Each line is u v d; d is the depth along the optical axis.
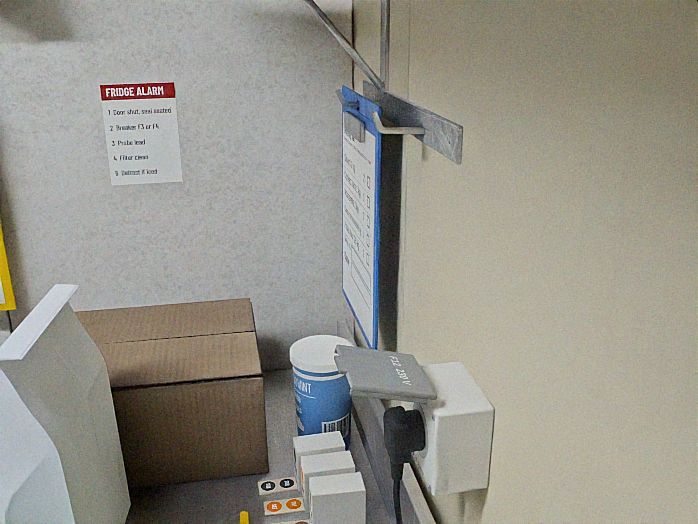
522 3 0.466
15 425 0.593
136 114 0.994
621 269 0.373
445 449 0.574
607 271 0.387
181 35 0.970
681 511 0.332
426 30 0.678
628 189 0.360
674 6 0.311
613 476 0.394
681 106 0.313
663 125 0.327
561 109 0.425
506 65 0.500
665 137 0.326
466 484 0.591
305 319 1.162
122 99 0.983
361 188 0.882
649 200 0.343
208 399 0.843
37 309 0.673
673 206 0.324
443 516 0.741
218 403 0.847
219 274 1.105
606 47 0.370
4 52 0.931
